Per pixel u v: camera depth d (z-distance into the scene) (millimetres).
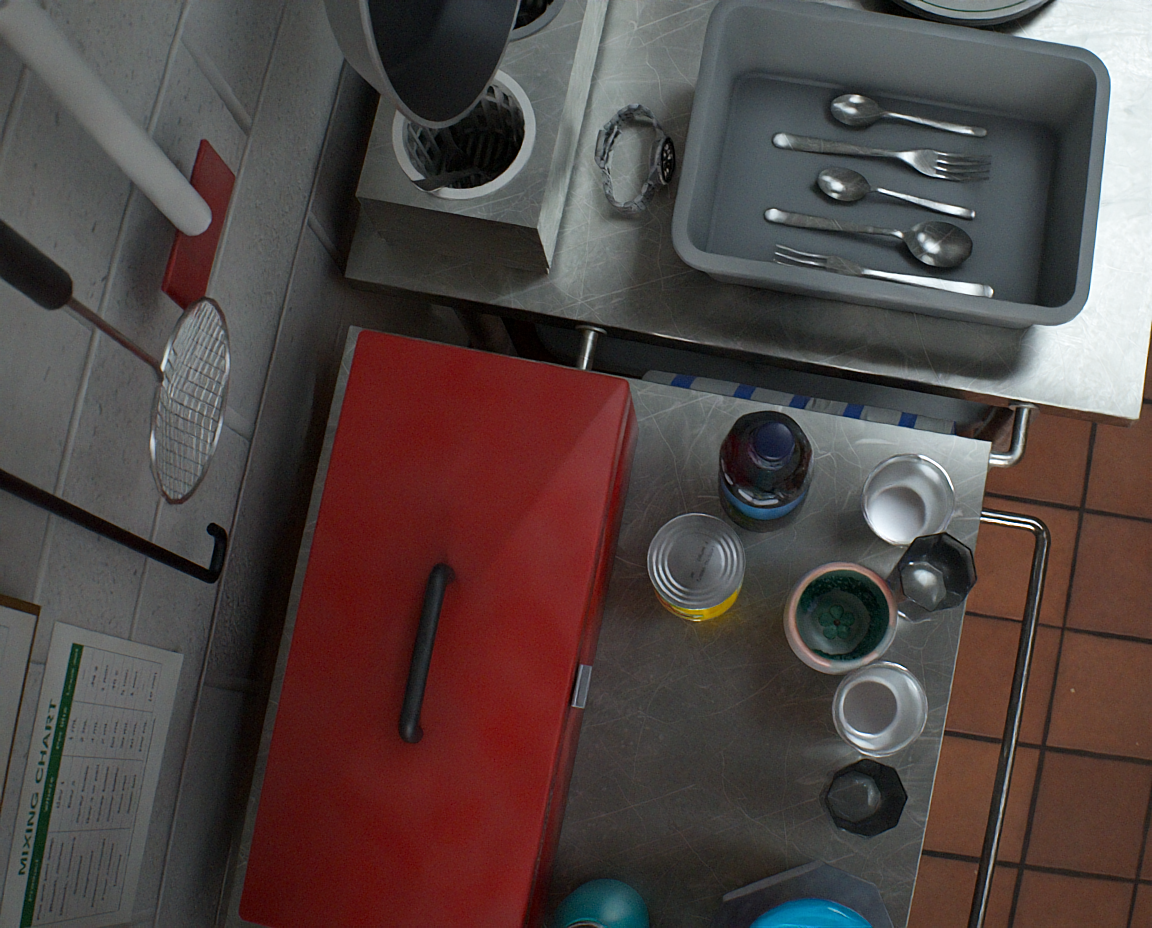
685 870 1457
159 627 1290
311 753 1302
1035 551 1548
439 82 1304
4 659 967
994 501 2439
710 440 1558
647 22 1663
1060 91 1575
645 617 1517
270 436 1521
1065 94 1576
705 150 1527
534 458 1362
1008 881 2296
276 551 1597
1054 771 2336
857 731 1483
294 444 1604
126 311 1131
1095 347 1575
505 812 1290
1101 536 2423
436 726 1308
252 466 1480
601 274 1599
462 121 1639
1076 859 2302
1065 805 2323
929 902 2290
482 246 1551
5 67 890
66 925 1147
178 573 1319
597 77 1649
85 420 1087
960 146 1623
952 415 2276
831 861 1458
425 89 1287
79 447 1083
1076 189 1522
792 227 1604
